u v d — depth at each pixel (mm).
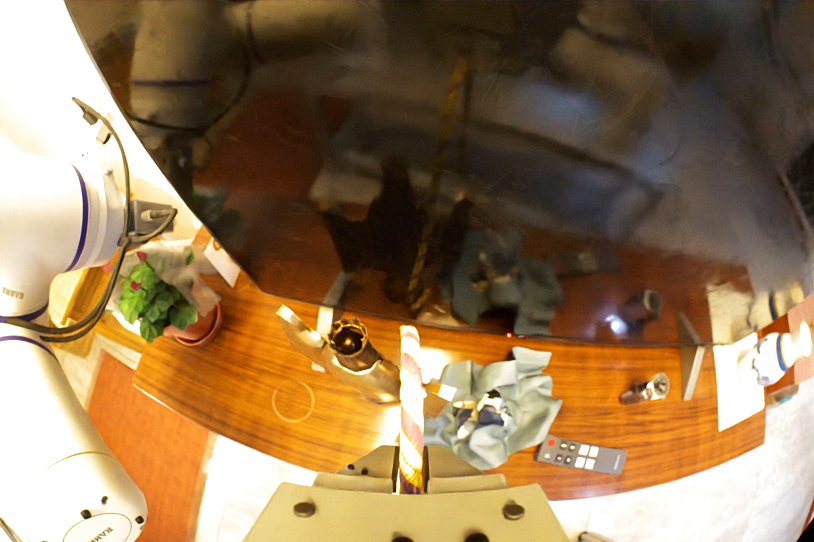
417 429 114
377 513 65
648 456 334
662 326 323
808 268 126
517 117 151
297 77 158
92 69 403
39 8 233
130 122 210
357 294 412
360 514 65
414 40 129
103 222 201
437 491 82
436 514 64
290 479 777
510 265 275
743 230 148
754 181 112
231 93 173
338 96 166
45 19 264
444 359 494
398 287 365
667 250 201
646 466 324
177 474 750
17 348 98
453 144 178
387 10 118
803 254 120
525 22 108
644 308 291
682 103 105
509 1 102
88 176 189
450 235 256
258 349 521
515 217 219
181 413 449
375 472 98
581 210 195
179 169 255
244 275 608
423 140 181
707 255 188
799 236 112
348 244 304
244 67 156
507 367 392
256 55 148
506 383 387
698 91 95
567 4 94
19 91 439
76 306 546
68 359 979
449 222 242
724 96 87
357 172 217
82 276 548
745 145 99
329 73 153
